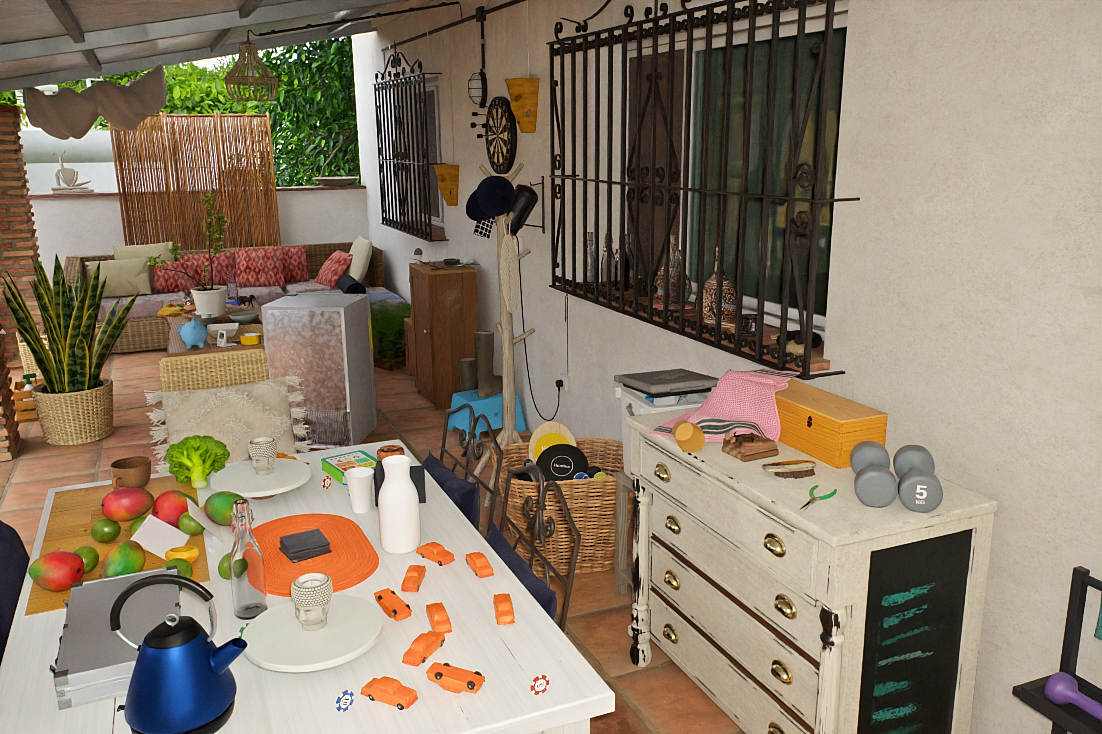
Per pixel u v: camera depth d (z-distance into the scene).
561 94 4.331
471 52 5.886
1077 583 2.156
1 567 2.184
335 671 1.785
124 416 6.047
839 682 2.204
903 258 2.671
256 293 8.100
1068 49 2.143
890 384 2.773
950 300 2.530
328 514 2.491
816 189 2.748
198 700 1.553
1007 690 2.503
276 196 8.756
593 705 1.697
